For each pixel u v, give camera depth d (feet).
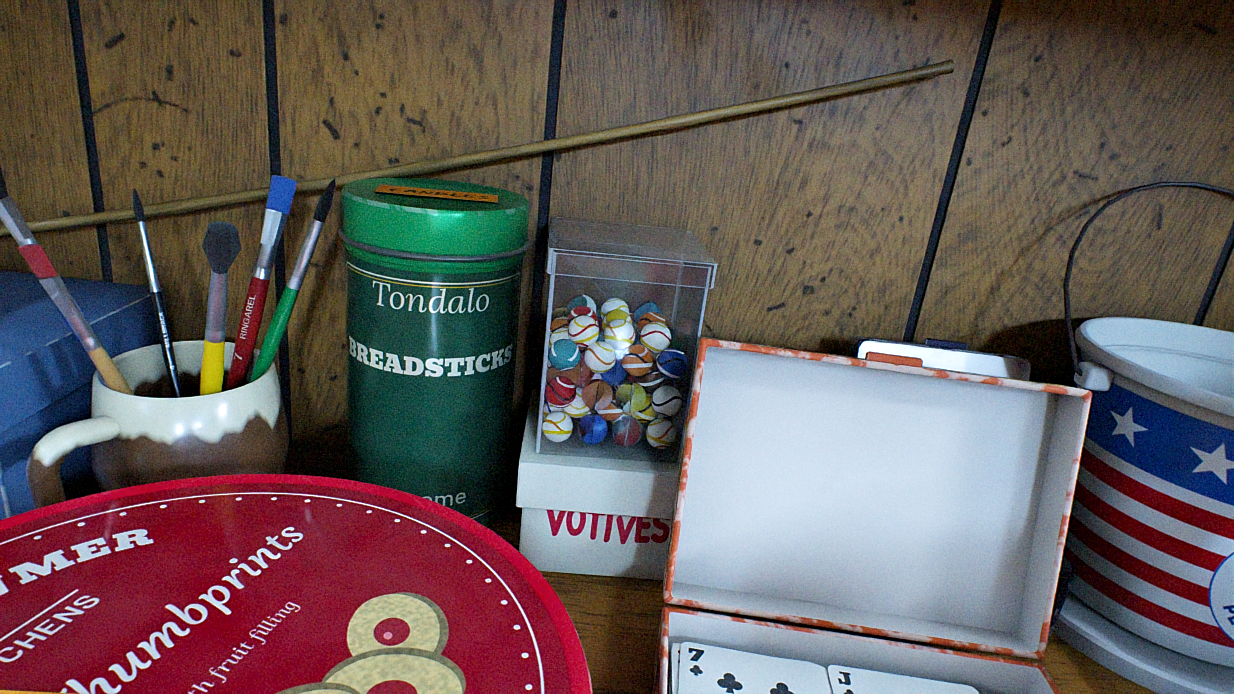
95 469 1.153
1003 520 1.115
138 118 1.386
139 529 0.910
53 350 1.180
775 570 1.140
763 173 1.415
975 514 1.117
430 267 1.149
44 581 0.810
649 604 1.241
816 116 1.378
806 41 1.334
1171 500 1.157
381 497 1.033
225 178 1.423
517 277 1.276
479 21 1.325
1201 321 1.518
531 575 0.909
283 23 1.328
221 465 1.155
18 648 0.722
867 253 1.467
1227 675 1.191
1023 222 1.445
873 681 1.033
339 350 1.543
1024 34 1.328
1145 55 1.339
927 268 1.484
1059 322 1.515
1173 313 1.507
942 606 1.129
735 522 1.138
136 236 1.463
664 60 1.346
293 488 1.030
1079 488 1.311
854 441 1.119
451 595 0.862
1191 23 1.321
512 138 1.395
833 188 1.424
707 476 1.136
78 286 1.424
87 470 1.311
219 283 1.033
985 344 1.532
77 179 1.425
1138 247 1.460
